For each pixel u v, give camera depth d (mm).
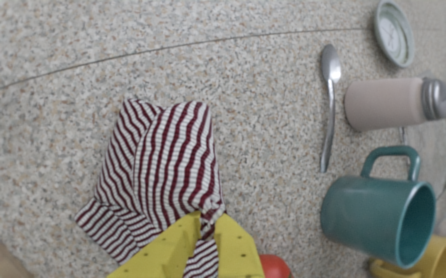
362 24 320
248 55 246
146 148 132
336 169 293
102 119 195
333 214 264
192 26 224
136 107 183
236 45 241
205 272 215
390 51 332
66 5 181
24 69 169
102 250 193
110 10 196
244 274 81
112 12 196
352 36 309
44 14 174
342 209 255
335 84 293
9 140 165
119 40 200
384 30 329
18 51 167
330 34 292
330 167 289
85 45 189
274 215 258
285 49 264
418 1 405
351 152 304
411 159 235
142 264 88
